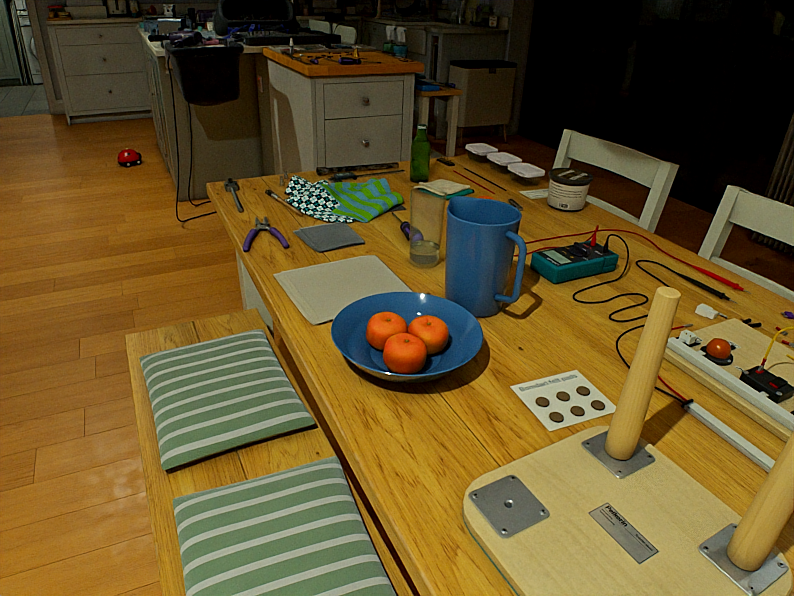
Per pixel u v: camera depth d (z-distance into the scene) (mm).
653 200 1449
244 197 1399
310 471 963
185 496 919
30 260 2691
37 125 5120
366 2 6381
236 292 2482
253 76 3289
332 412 720
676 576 507
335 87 2458
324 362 812
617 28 3996
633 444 620
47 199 3426
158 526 900
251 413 1082
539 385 779
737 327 910
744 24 3173
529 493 588
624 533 548
